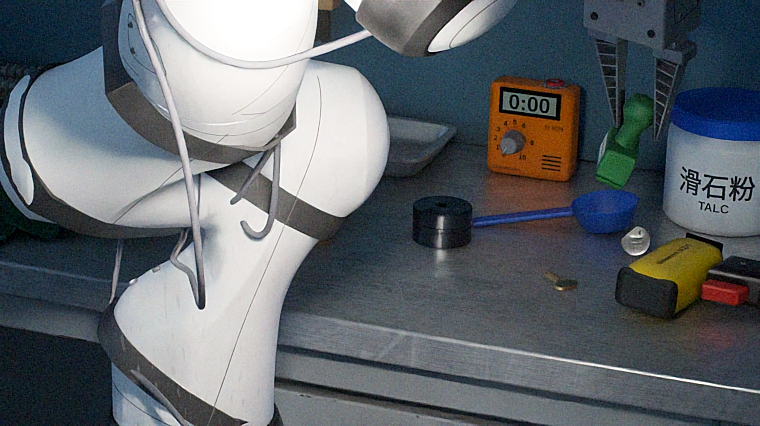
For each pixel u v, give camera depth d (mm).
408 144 2031
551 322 1642
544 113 1930
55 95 1322
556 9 1973
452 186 1933
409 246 1787
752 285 1660
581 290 1705
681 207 1839
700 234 1834
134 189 1304
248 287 1374
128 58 1179
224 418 1402
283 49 1133
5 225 1783
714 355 1590
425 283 1711
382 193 1910
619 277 1650
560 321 1644
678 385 1553
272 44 1120
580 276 1734
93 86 1291
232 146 1231
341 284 1703
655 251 1679
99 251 1756
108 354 1403
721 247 1705
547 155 1944
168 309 1386
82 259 1738
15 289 1733
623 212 1808
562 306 1673
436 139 2026
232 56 1116
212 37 1106
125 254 1751
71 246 1765
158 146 1227
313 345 1650
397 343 1623
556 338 1613
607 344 1605
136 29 1144
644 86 1967
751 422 1542
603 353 1588
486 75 2019
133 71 1182
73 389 2393
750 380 1548
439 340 1610
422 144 2029
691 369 1564
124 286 1694
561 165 1942
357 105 1365
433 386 1649
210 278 1381
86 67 1312
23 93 1340
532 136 1943
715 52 1932
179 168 1268
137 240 1782
